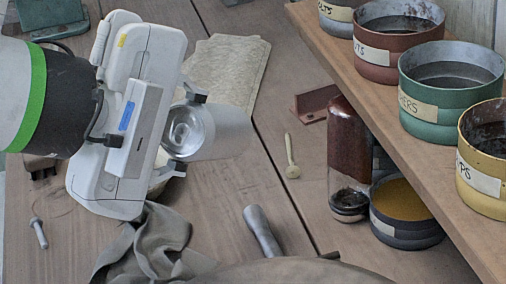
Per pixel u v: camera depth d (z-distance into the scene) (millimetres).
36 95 654
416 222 934
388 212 968
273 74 1388
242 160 1167
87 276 979
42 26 1633
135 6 1724
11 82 640
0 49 644
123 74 733
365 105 795
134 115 691
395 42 793
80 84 685
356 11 850
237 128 876
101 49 727
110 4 1750
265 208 1063
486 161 599
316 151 1168
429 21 862
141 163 709
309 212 1046
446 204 646
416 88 705
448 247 959
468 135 668
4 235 1067
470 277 910
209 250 999
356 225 1013
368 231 1000
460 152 631
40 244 1034
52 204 1118
